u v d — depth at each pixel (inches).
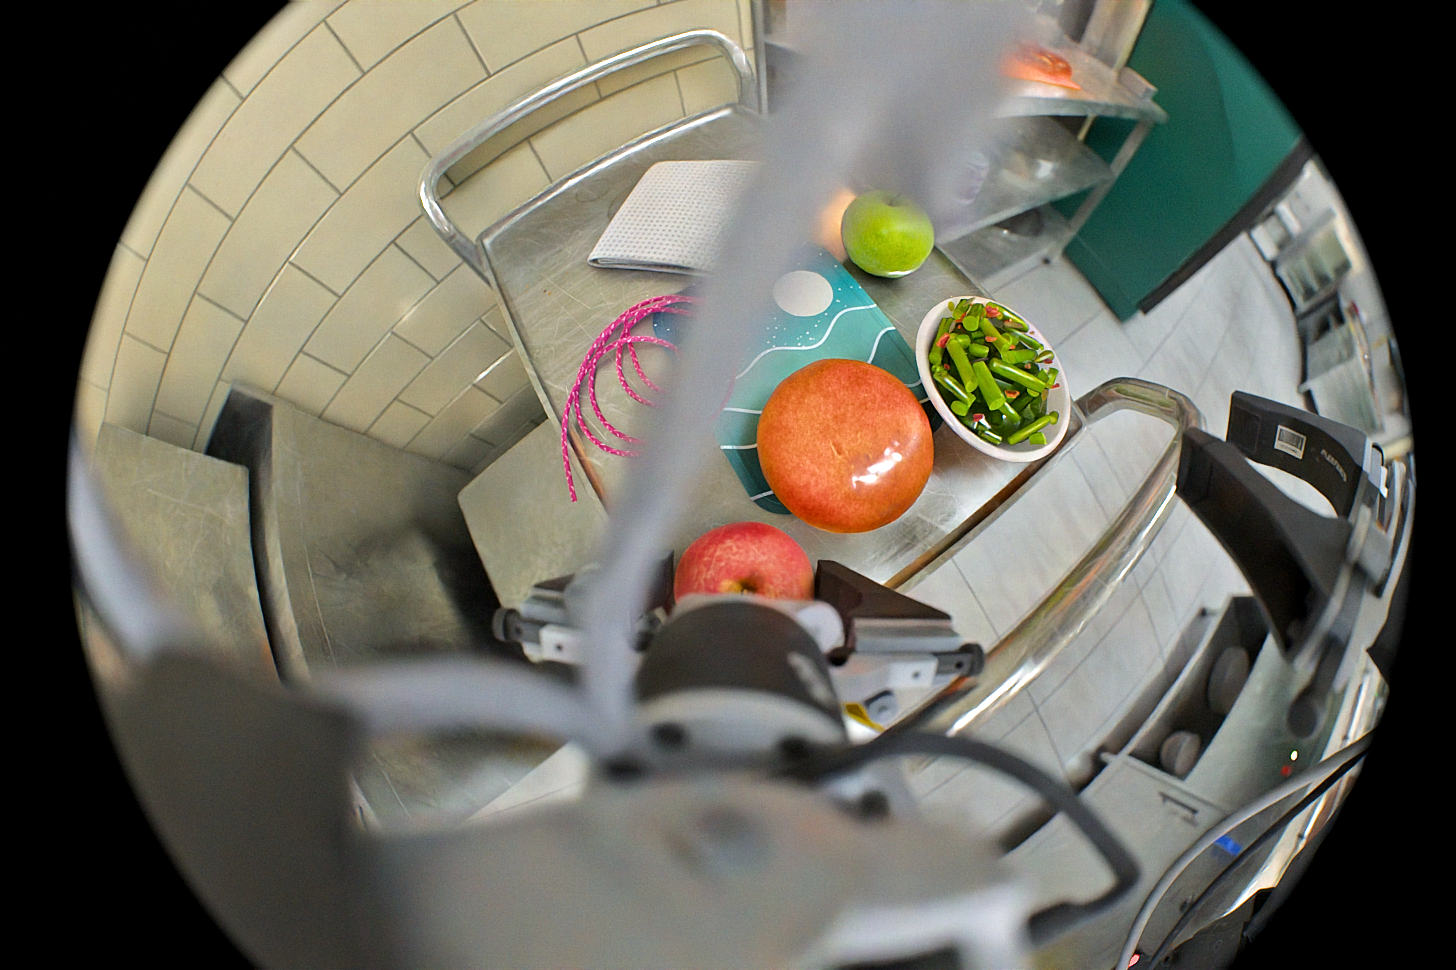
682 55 11.03
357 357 14.77
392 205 9.97
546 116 11.08
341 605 12.04
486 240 13.37
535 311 12.33
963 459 10.29
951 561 41.20
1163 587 37.00
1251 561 2.08
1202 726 26.29
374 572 15.10
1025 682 4.97
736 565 7.59
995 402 8.28
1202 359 40.87
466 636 19.51
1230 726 16.34
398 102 6.05
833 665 4.92
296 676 8.67
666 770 1.98
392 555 17.00
